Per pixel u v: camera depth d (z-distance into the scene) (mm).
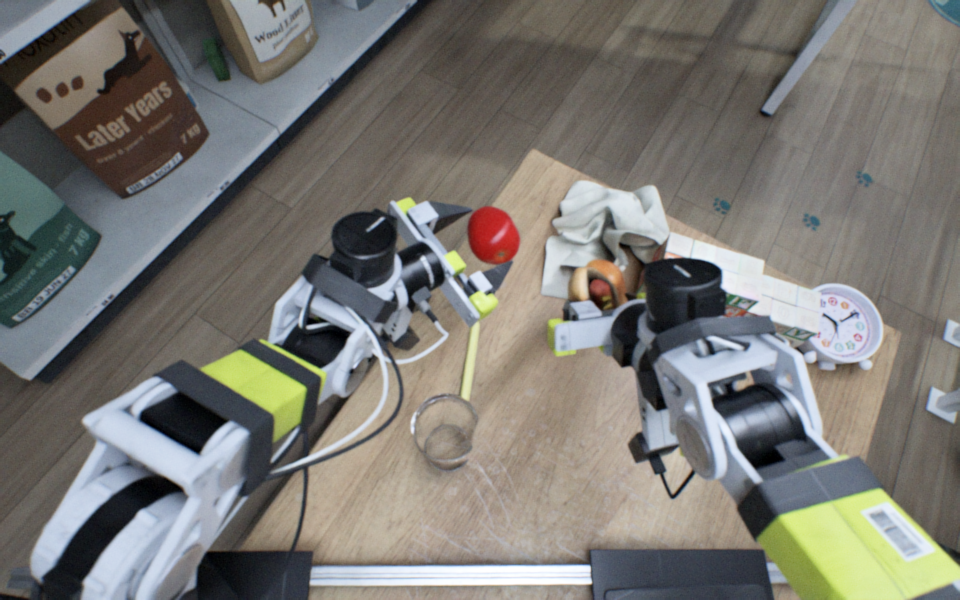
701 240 807
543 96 1991
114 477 322
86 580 287
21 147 1448
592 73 2050
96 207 1557
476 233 599
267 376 394
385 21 1930
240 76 1792
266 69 1739
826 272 1715
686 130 1946
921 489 1440
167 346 1532
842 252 1749
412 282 526
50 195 1312
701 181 1851
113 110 1357
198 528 325
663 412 503
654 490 653
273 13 1626
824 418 698
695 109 1991
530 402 693
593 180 847
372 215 470
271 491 1379
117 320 1560
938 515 1413
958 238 1789
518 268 776
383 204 1764
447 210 602
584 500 645
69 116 1296
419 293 533
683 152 1902
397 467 653
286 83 1787
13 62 1180
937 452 1484
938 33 2219
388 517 629
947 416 1522
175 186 1598
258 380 386
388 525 625
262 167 1797
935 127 1996
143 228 1533
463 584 585
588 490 650
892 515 290
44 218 1312
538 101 1980
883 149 1942
